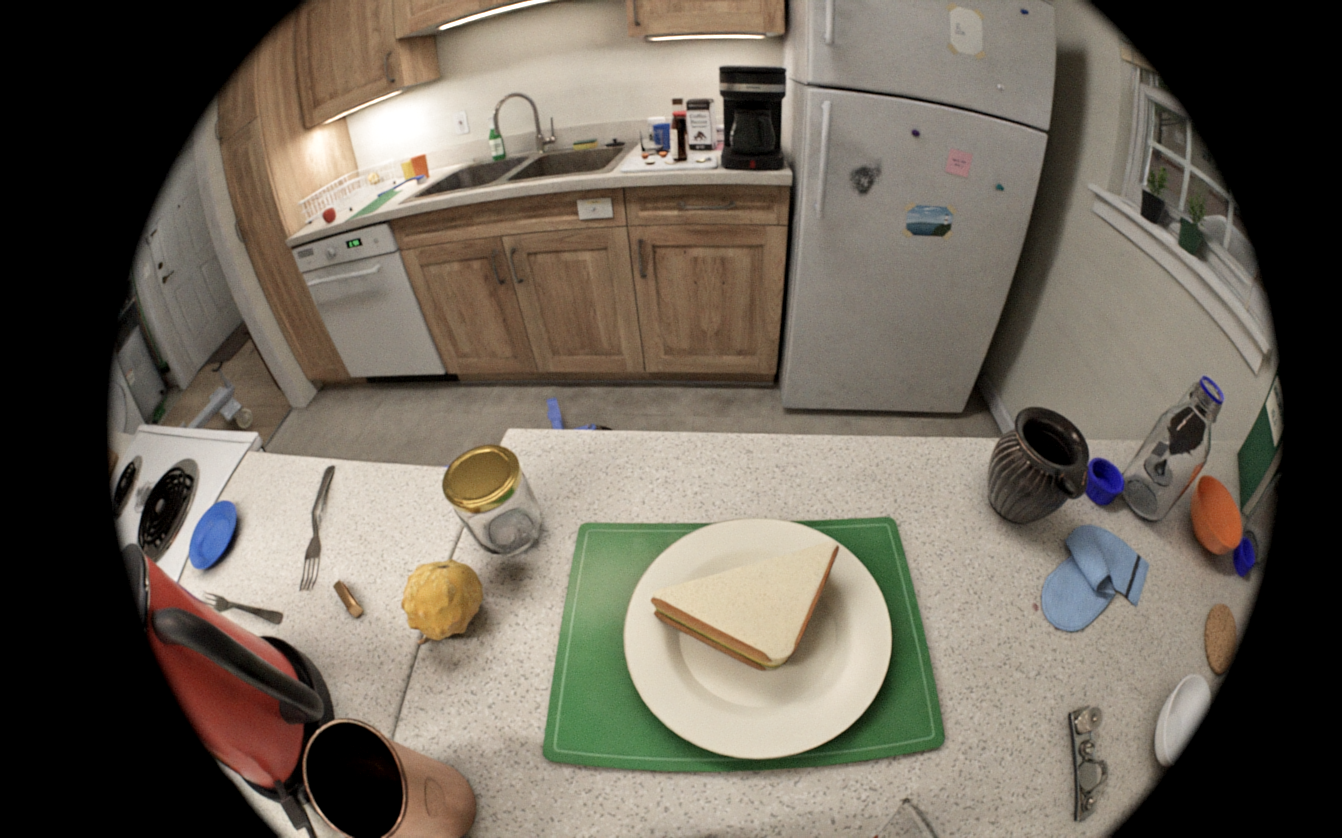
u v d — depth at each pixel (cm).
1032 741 25.4
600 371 192.6
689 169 133.9
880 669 30.1
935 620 34.6
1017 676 29.8
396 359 191.2
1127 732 22.6
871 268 138.4
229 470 48.4
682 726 28.1
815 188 122.4
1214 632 24.8
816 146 113.6
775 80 111.4
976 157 108.0
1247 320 45.4
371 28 106.8
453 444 180.4
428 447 179.5
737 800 25.8
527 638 35.1
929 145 108.4
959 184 114.9
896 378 168.1
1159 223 79.7
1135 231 85.6
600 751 28.1
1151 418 89.4
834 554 33.3
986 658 31.5
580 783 26.7
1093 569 33.6
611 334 179.6
